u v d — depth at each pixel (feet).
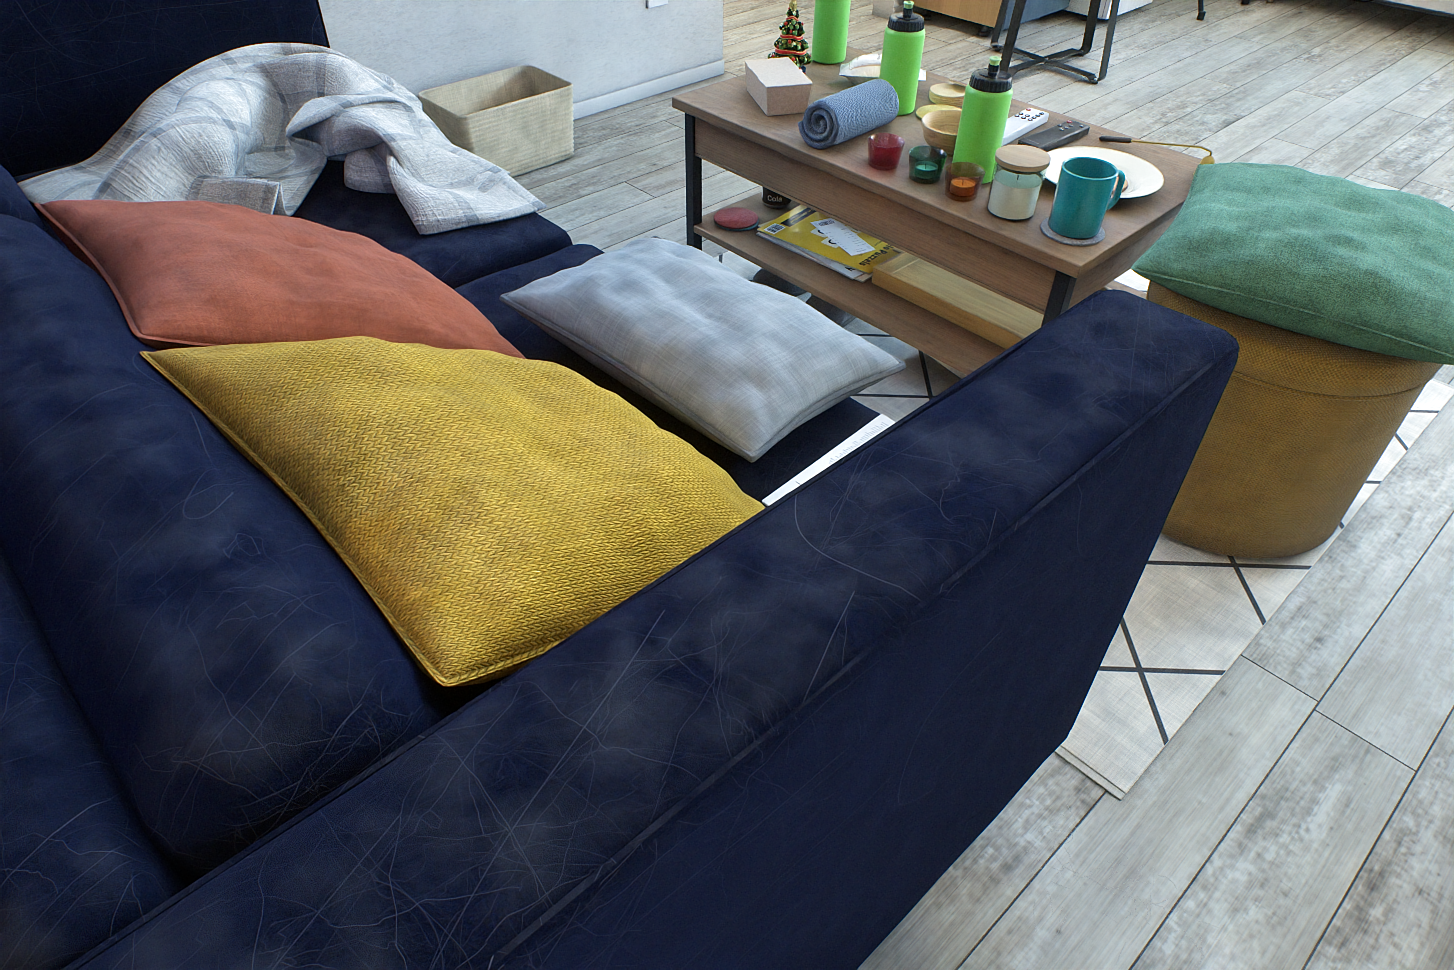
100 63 5.099
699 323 3.370
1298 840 3.780
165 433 2.064
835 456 3.279
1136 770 3.989
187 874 1.479
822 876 2.092
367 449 2.093
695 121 6.088
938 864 3.026
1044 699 2.869
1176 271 4.198
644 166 8.575
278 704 1.536
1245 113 9.723
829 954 2.556
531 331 3.913
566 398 2.689
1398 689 4.336
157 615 1.684
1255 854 3.734
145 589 1.728
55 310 2.434
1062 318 2.528
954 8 11.534
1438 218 4.260
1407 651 4.502
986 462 2.051
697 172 6.340
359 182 4.769
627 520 2.218
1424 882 3.657
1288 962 3.427
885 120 5.582
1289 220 4.218
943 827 2.781
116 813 1.471
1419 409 5.918
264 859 1.372
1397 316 3.860
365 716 1.572
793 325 3.402
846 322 6.545
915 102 6.008
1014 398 2.245
